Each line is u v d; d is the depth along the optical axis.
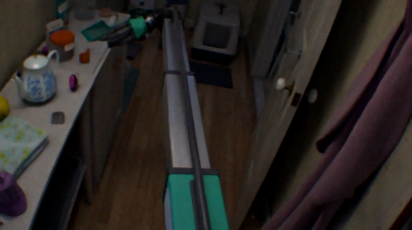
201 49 2.990
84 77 1.283
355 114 0.954
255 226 1.896
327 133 1.024
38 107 1.105
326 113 1.370
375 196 0.904
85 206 1.745
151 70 2.817
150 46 3.102
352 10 1.240
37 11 1.324
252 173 1.752
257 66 2.997
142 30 1.142
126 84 2.604
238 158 2.276
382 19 1.004
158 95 2.591
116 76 1.834
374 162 0.897
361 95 0.883
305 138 1.554
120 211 1.780
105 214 1.742
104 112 1.690
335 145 1.034
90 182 1.660
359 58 1.147
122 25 1.166
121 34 1.116
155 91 2.620
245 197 1.663
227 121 2.536
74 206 1.726
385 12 0.987
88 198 1.739
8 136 0.929
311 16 1.323
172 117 0.729
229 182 2.106
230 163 2.228
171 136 0.686
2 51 1.093
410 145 0.785
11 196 0.755
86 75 1.295
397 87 0.763
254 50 3.117
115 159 2.043
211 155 2.246
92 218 1.702
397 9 0.913
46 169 0.927
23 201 0.800
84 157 1.522
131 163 2.049
